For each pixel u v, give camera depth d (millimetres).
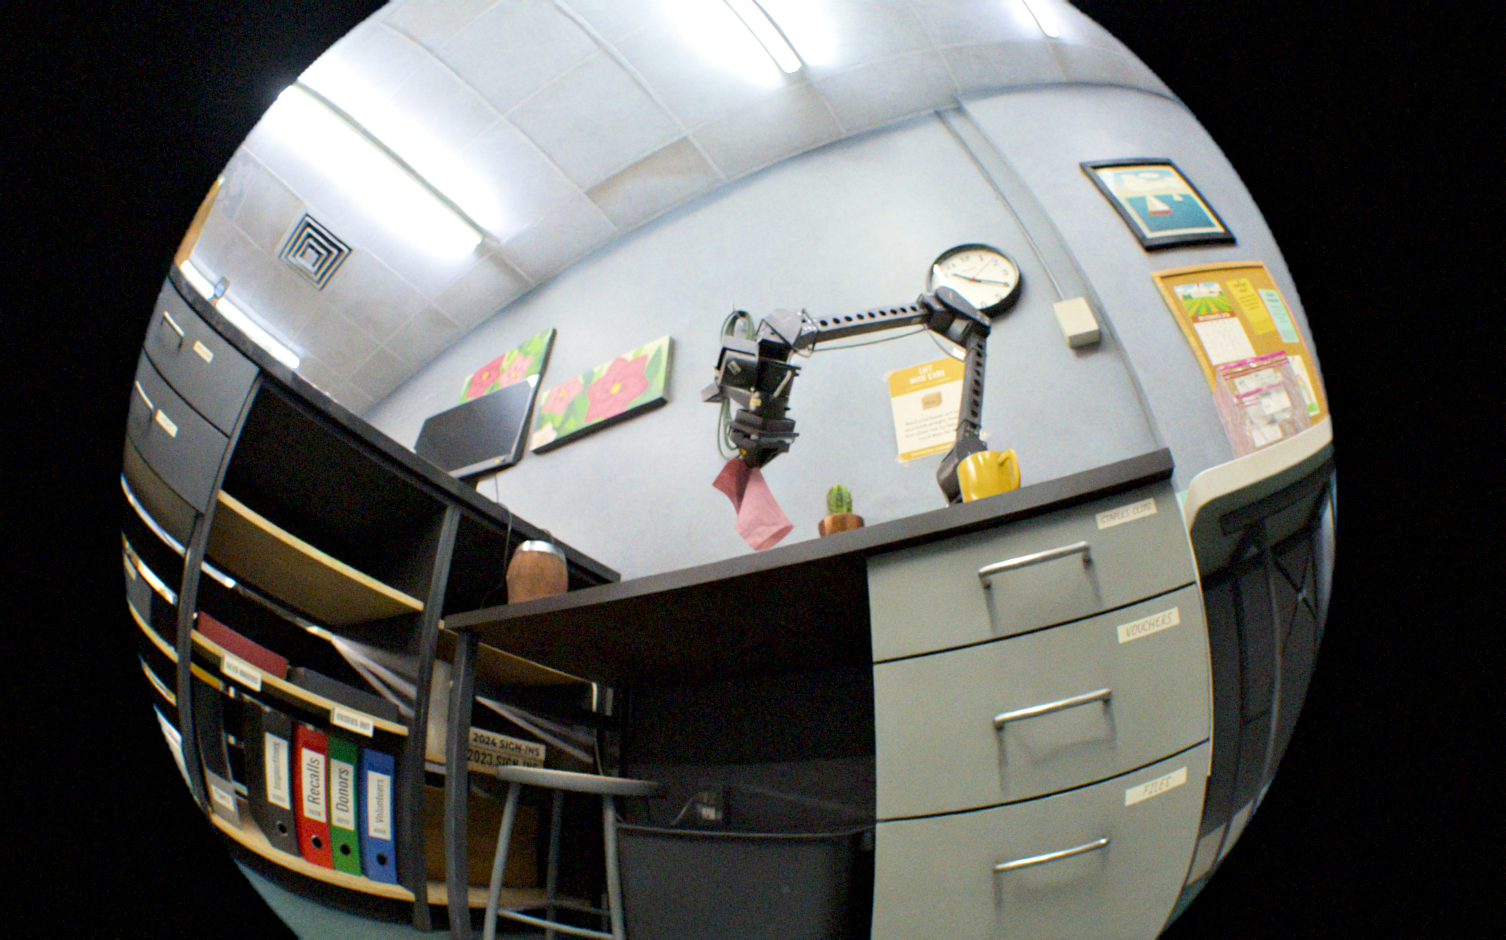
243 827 562
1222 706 705
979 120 1735
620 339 2299
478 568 1586
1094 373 1230
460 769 982
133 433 418
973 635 622
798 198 2139
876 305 1689
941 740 588
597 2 1514
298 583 1083
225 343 715
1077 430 1208
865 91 1963
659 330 2186
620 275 2551
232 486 1168
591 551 1865
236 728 971
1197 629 462
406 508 1279
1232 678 713
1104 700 495
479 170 2289
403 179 2188
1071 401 1243
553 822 1076
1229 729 666
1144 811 409
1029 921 420
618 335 2320
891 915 512
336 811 817
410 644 1131
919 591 680
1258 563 702
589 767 1445
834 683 1241
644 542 1762
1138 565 539
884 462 1460
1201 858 525
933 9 1451
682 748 1356
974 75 1756
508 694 1163
